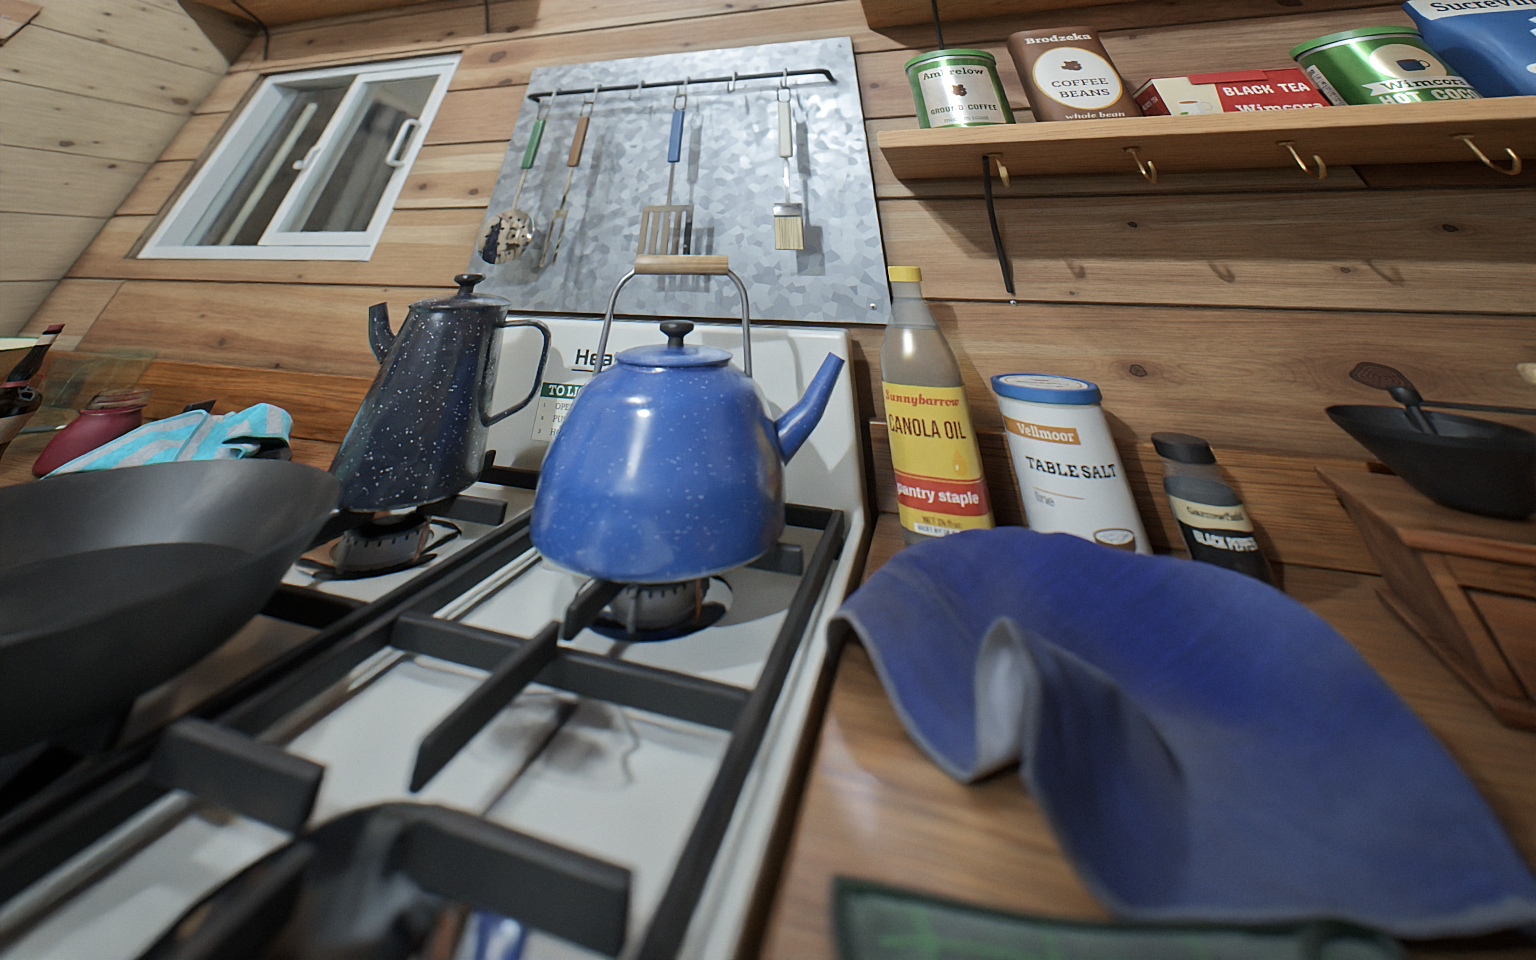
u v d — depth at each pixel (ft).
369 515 1.395
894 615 0.996
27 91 3.309
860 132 2.419
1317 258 1.738
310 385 2.337
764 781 0.746
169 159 3.769
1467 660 0.958
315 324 2.597
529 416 1.896
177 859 0.673
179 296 2.944
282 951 0.536
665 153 2.631
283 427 1.936
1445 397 1.476
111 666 0.730
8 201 3.154
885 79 2.606
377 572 1.287
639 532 1.087
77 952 0.582
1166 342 1.707
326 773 0.664
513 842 0.583
